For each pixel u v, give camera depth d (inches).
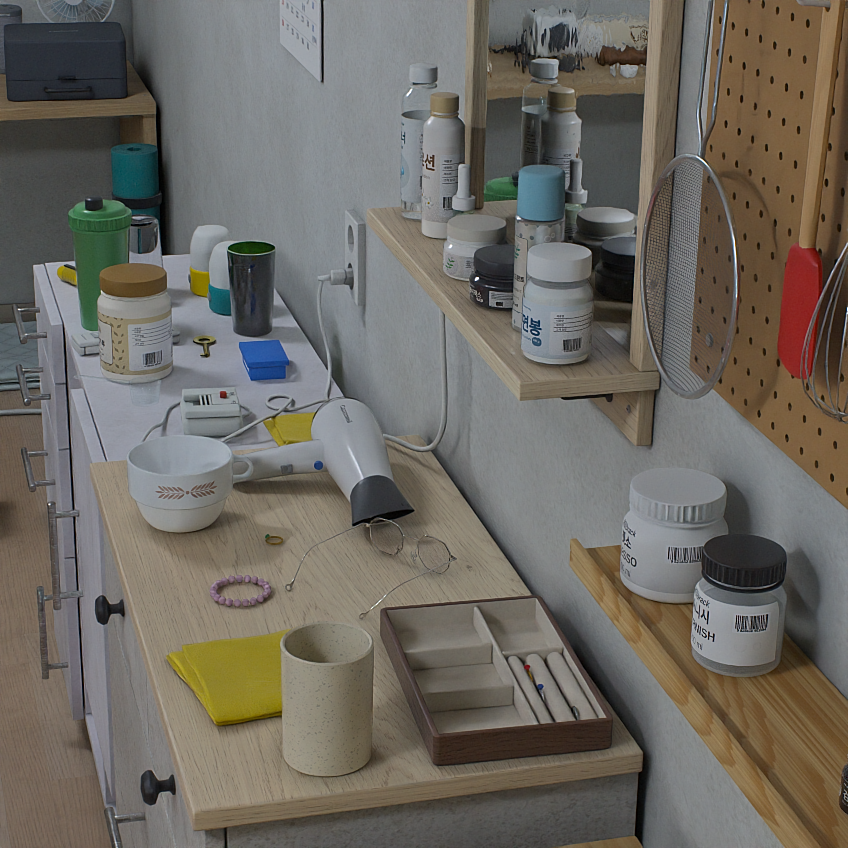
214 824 69.45
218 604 83.48
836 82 53.47
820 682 58.35
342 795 70.40
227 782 70.78
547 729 72.35
